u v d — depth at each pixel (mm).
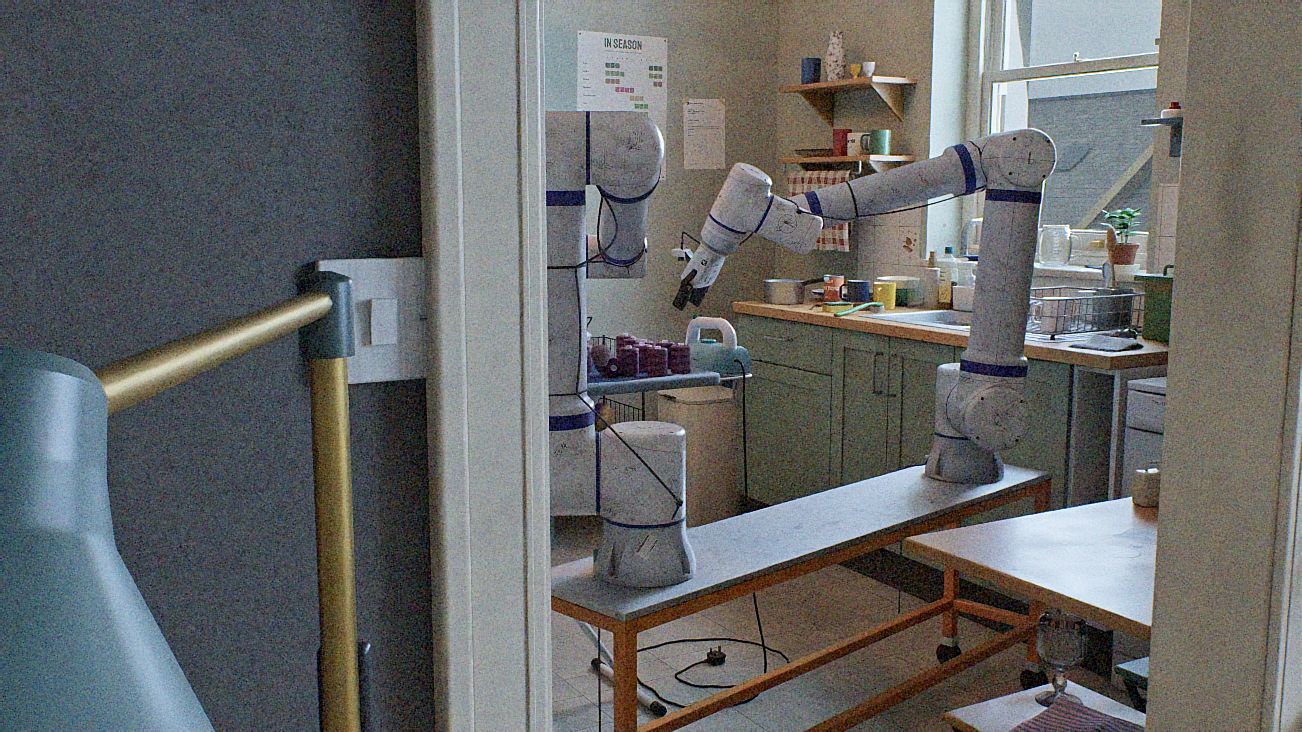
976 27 4612
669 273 5296
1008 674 3425
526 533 913
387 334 847
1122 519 2219
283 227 816
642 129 2190
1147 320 3550
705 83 5264
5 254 738
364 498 868
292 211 818
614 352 5213
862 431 4168
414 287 857
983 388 2896
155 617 808
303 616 857
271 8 795
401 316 855
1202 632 1485
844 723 2655
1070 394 3370
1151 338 3542
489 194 867
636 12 5060
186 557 813
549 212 2194
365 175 839
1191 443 1479
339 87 822
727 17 5276
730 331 3177
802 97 5293
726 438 4932
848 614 3910
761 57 5386
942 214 4701
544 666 937
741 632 3750
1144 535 2114
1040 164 2817
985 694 3289
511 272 882
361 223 841
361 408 858
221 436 814
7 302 742
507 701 925
